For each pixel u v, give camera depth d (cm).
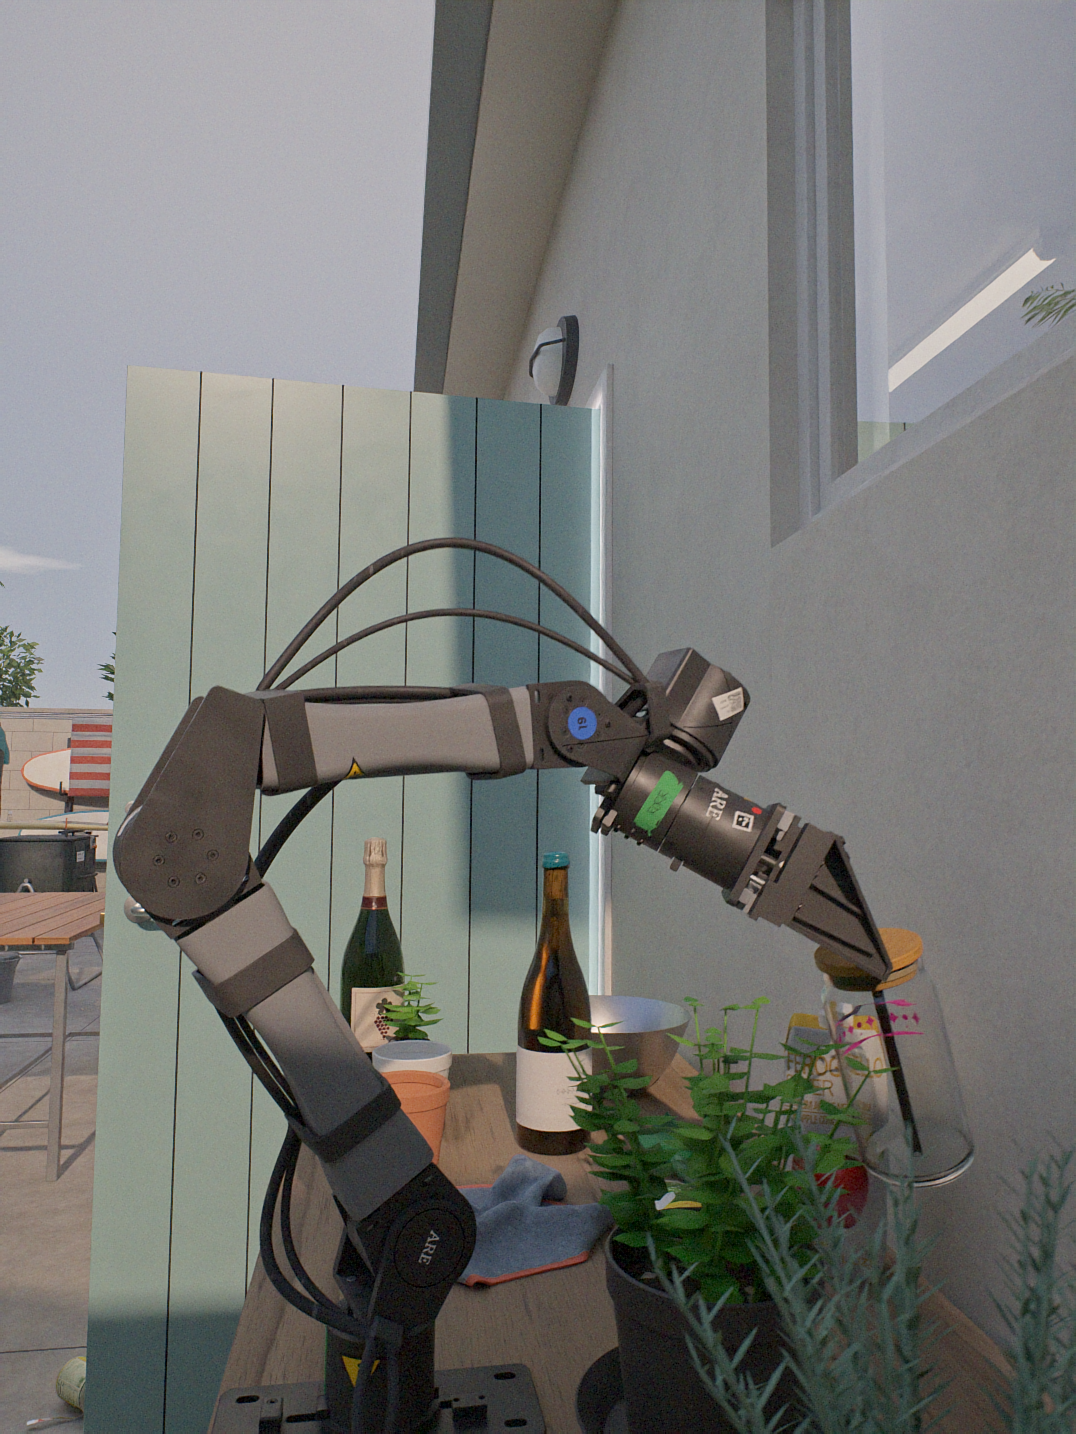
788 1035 81.9
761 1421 31.0
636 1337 54.3
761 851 63.1
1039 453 67.3
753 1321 51.5
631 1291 54.1
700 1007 137.6
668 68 164.0
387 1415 50.6
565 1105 103.0
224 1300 180.0
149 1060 180.2
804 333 115.4
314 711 56.7
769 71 119.7
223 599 188.9
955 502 77.3
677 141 157.7
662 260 165.4
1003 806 70.5
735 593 126.7
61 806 1023.4
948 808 77.4
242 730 54.1
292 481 193.3
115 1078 178.8
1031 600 67.8
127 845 51.2
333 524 194.4
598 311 217.9
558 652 202.3
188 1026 182.0
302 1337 68.3
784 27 120.5
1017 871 68.7
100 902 399.9
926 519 81.4
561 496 204.9
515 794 198.3
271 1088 59.9
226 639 188.5
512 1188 90.3
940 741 78.7
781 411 116.7
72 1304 234.6
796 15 119.6
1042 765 66.3
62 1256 258.6
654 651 165.5
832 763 97.9
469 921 194.4
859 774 92.2
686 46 153.7
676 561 153.6
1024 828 68.1
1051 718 65.5
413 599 196.7
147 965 181.3
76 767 741.7
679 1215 53.5
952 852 76.7
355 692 64.6
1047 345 73.8
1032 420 68.1
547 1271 78.0
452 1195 58.4
